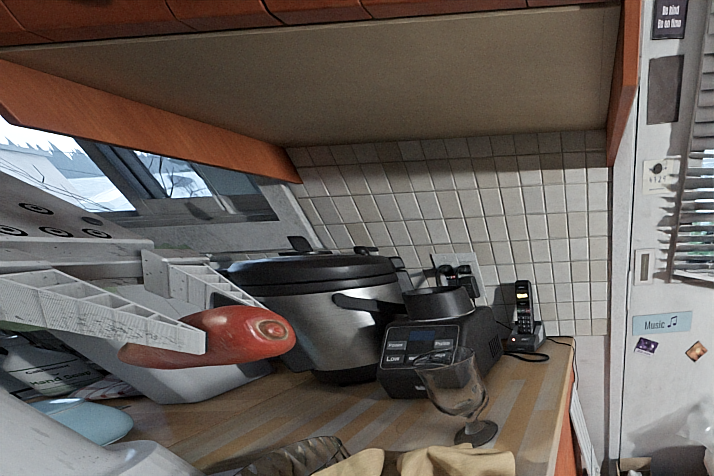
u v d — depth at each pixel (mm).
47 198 147
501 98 381
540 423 394
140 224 645
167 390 471
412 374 425
